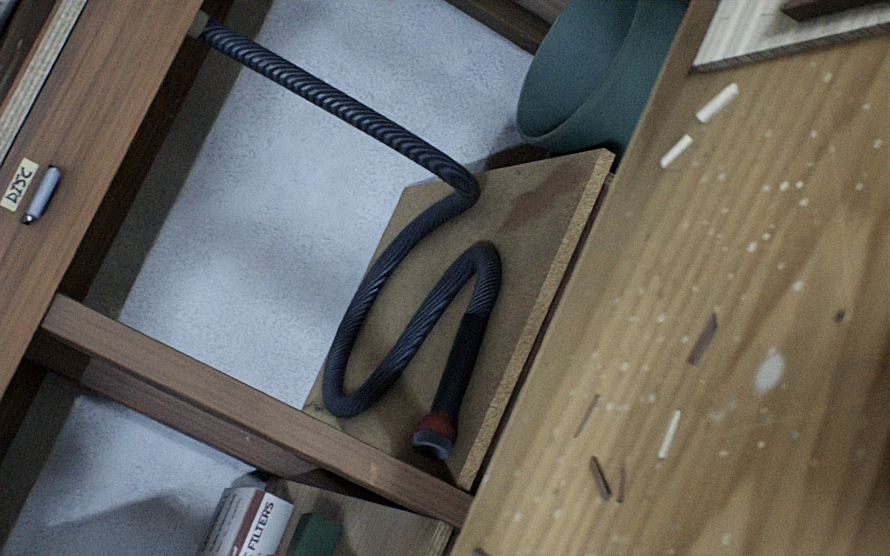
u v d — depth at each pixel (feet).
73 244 5.210
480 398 6.000
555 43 6.997
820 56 1.499
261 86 7.640
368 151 7.851
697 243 1.528
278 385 7.631
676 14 6.415
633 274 1.607
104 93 5.265
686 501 1.341
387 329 7.140
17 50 5.544
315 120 7.745
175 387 5.392
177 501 7.417
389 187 7.891
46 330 5.267
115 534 7.297
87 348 5.282
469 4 7.872
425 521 5.903
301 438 5.566
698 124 1.640
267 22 7.661
